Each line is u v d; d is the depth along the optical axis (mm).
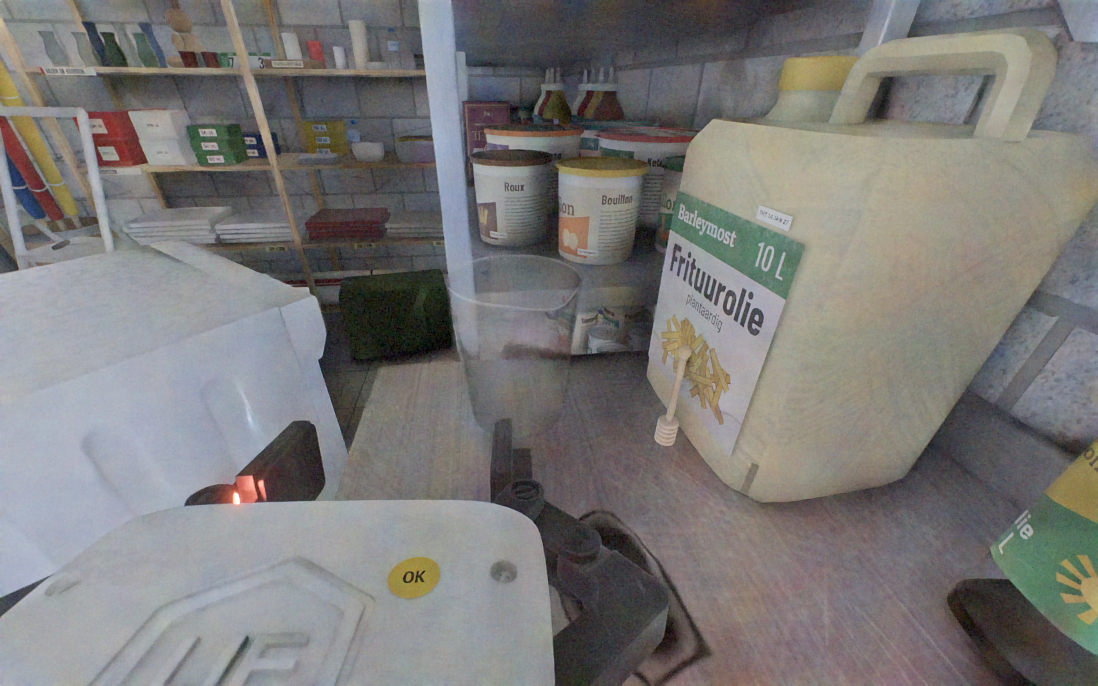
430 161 2170
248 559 84
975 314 283
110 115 1887
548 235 757
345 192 2593
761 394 323
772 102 674
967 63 244
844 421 319
